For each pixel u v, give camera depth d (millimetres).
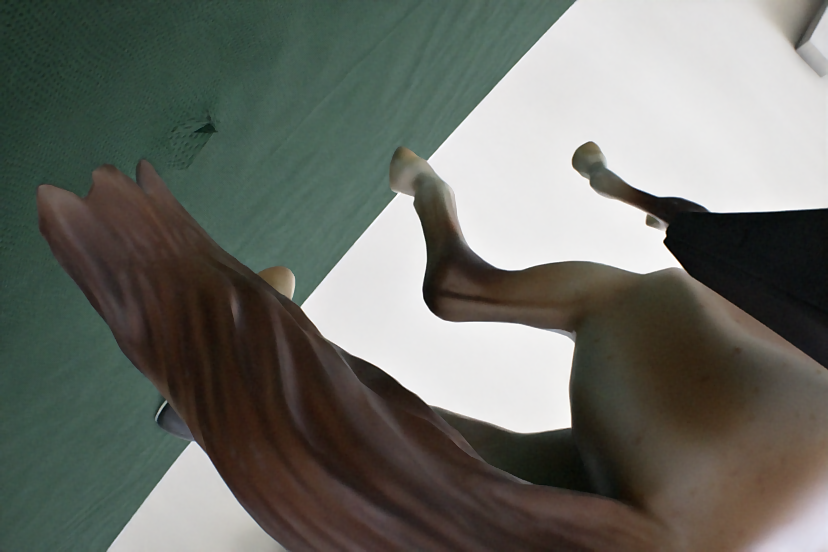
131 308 74
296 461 59
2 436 261
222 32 209
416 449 63
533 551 56
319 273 752
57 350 266
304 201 475
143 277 75
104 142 194
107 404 385
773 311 59
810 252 53
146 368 72
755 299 61
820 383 63
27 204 176
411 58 432
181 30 186
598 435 72
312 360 68
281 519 59
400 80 452
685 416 66
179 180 268
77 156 185
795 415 62
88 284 73
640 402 69
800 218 56
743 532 59
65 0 128
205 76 223
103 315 77
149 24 169
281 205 432
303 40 270
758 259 58
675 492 62
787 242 56
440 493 58
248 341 69
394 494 57
